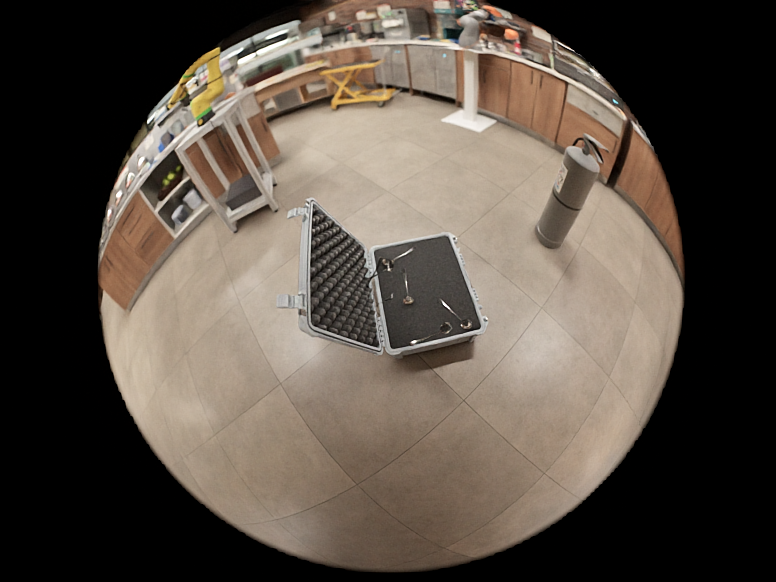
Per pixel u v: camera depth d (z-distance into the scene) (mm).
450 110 2270
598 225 1275
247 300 1292
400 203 1521
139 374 1059
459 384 955
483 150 1772
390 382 996
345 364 1057
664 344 707
